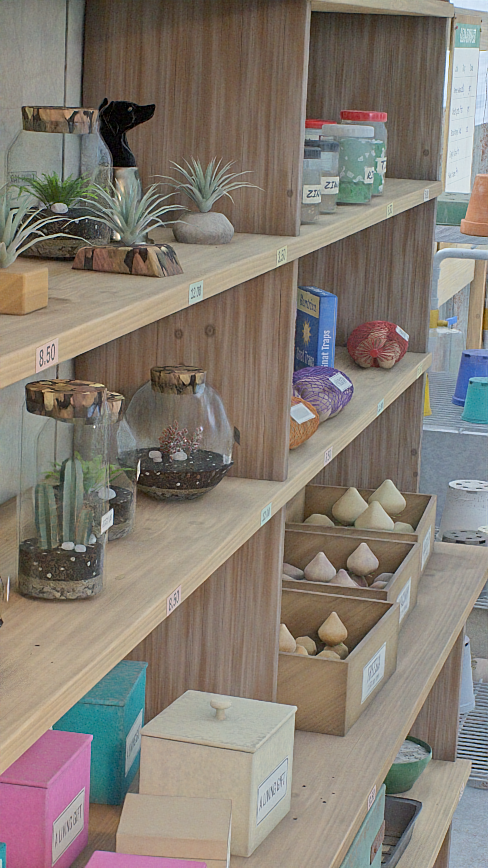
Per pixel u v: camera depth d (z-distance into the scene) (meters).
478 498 4.415
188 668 2.537
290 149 2.385
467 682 4.470
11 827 2.051
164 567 2.048
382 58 3.445
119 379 2.489
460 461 4.850
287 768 2.291
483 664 5.354
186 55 2.395
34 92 2.289
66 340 1.584
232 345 2.446
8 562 2.040
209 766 2.180
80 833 2.168
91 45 2.421
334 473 3.600
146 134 2.424
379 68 3.449
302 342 3.053
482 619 5.827
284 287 2.417
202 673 2.534
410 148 3.461
